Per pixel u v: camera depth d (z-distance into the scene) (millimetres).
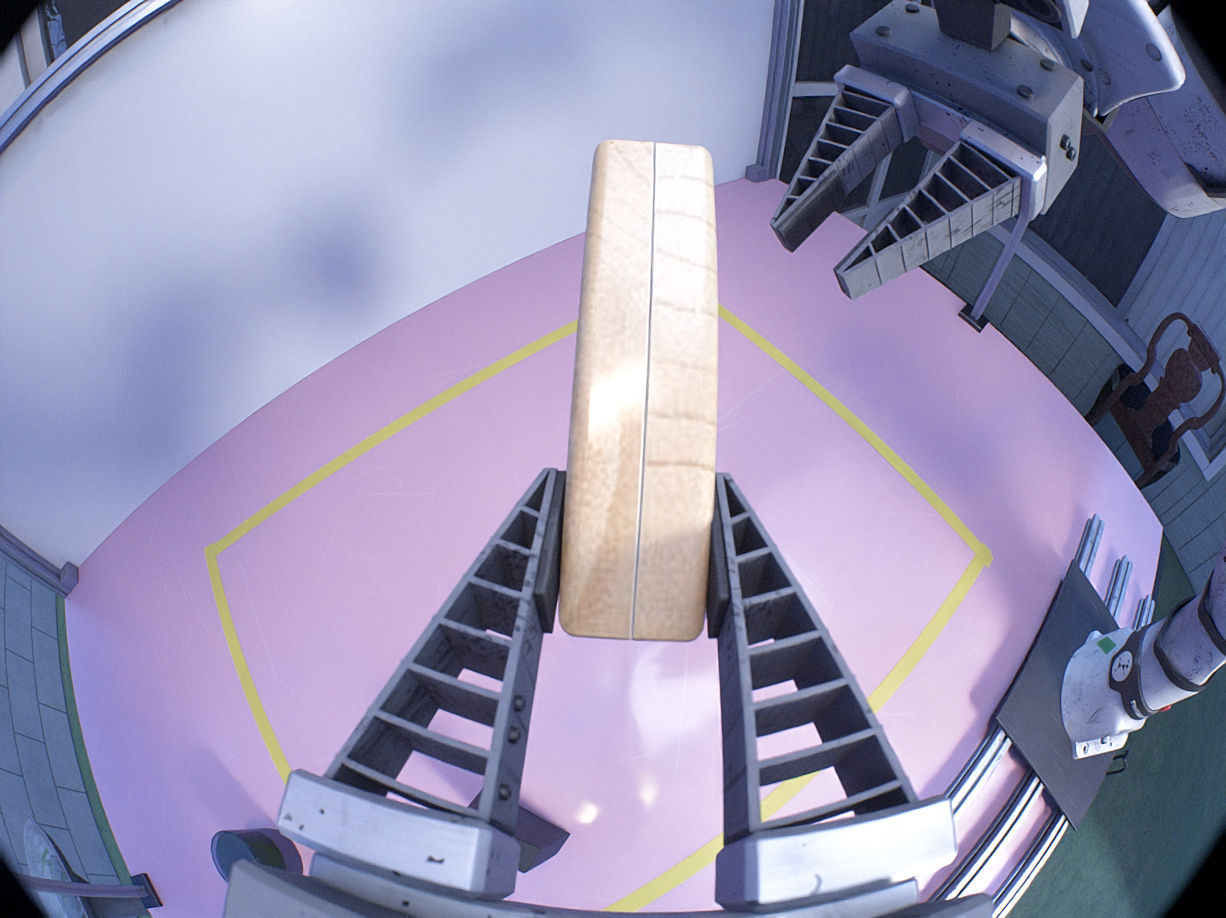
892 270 126
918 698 432
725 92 800
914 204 117
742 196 980
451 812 55
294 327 646
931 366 696
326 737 429
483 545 560
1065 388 1612
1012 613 467
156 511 587
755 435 630
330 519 580
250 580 530
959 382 678
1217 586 131
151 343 470
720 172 980
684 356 96
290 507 590
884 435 624
